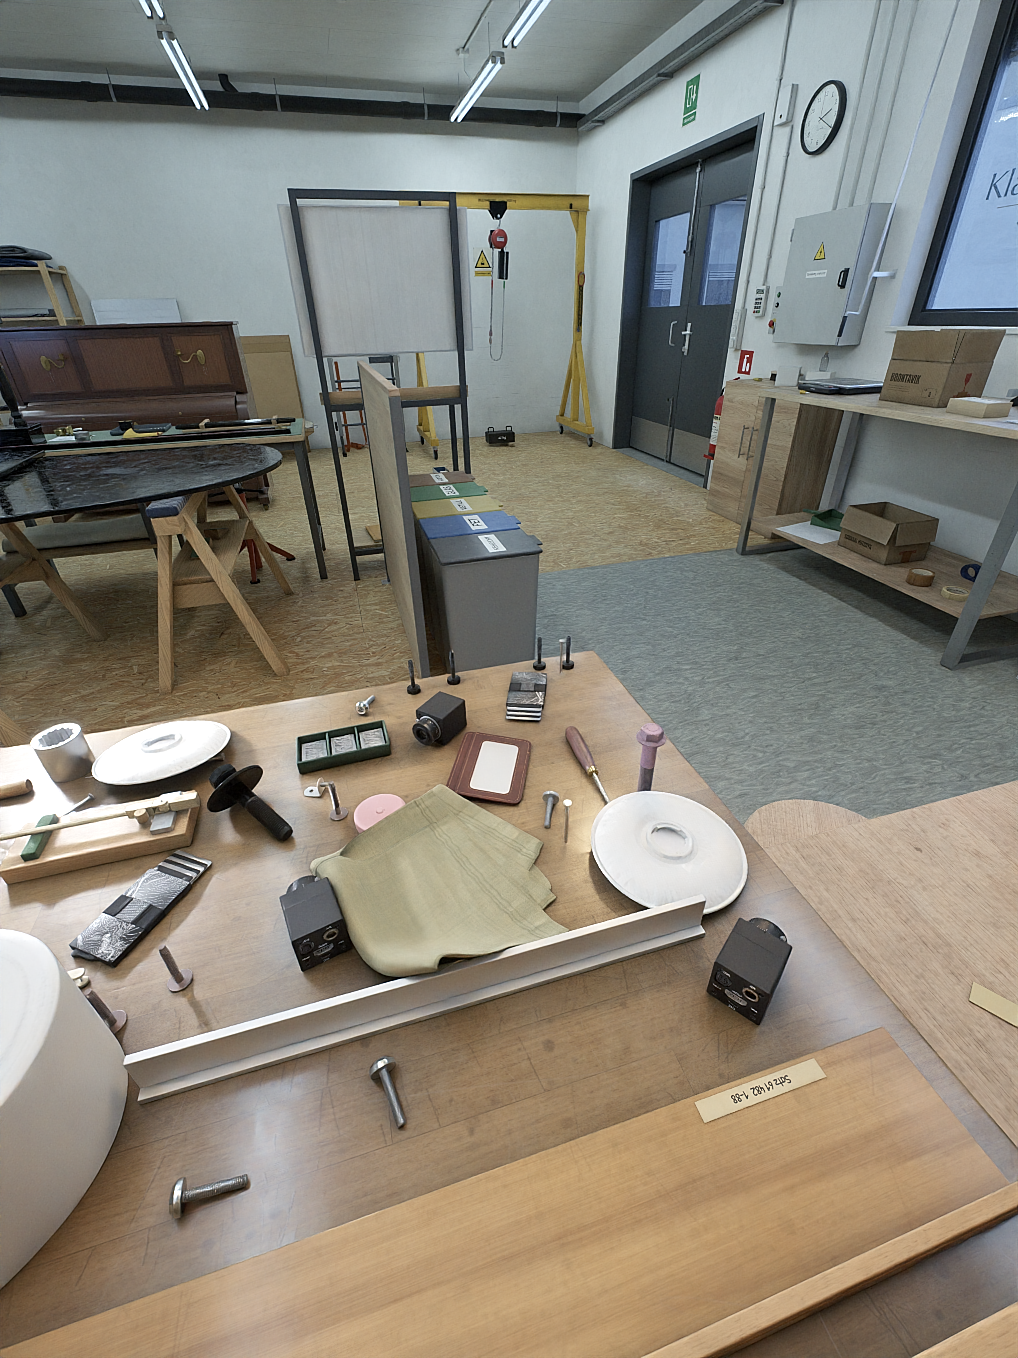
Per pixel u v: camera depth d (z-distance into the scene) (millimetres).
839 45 3067
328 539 3934
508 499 4684
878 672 2355
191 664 2535
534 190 6055
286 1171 334
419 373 6006
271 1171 334
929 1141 329
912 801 1740
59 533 2985
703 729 2061
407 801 587
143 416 3999
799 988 417
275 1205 321
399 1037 395
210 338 4091
